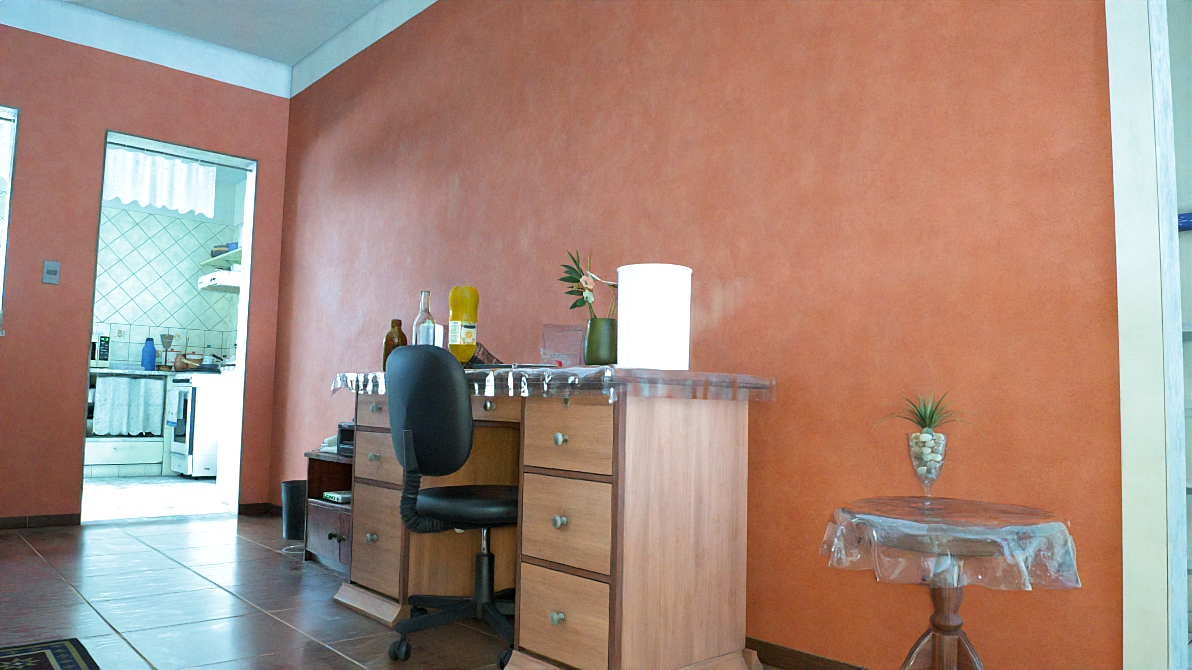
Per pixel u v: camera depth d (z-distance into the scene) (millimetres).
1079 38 1708
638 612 1859
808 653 2088
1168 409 1544
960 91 1897
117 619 2440
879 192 2036
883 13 2058
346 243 4253
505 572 2757
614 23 2816
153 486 5976
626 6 2777
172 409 6570
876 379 2009
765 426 2244
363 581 2678
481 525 2270
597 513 1875
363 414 2752
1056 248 1720
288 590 2896
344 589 2752
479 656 2207
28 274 4025
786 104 2262
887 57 2042
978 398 1822
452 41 3607
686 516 1983
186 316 7507
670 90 2597
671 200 2562
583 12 2945
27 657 2033
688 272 2107
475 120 3423
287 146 4962
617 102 2778
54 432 4076
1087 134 1687
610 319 2289
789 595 2149
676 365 2059
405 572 2502
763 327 2271
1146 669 1534
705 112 2481
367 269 4056
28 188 4037
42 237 4073
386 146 3998
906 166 1987
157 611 2549
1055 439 1696
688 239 2498
